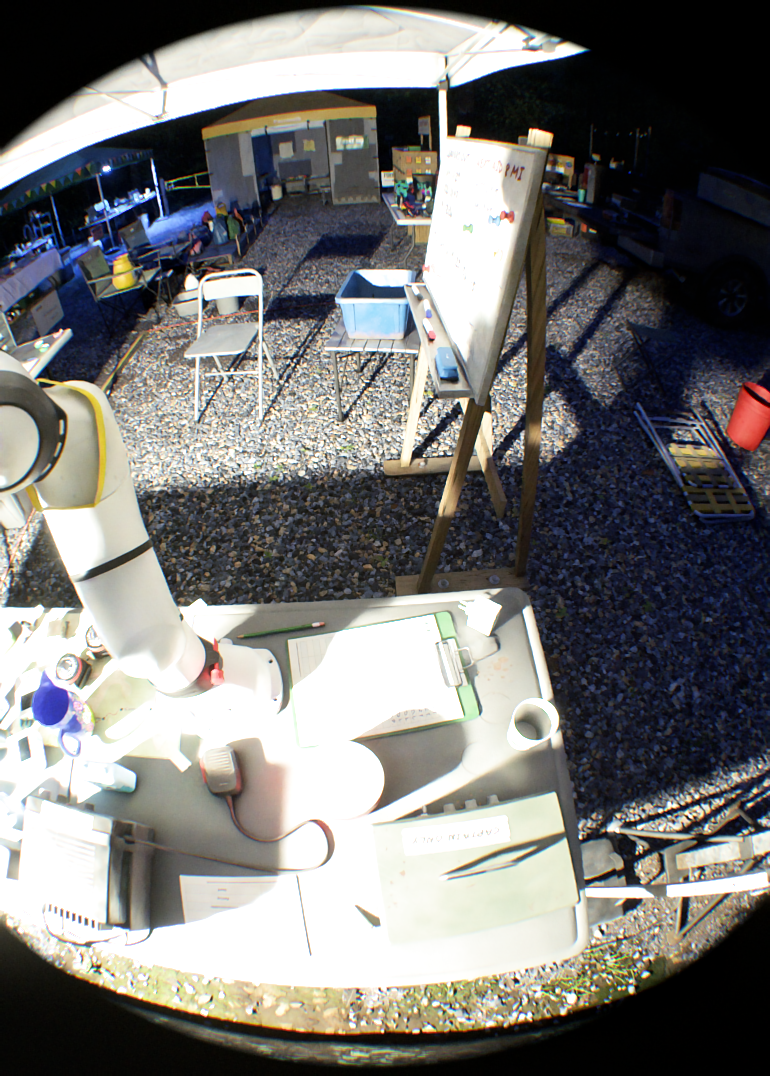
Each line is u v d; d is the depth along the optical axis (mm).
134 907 504
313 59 1454
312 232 5752
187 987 862
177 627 530
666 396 2749
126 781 673
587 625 1709
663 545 1923
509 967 479
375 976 489
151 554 528
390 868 540
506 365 2947
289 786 719
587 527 2024
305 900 584
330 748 706
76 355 3644
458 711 791
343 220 6262
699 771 1255
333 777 675
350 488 2244
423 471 2256
